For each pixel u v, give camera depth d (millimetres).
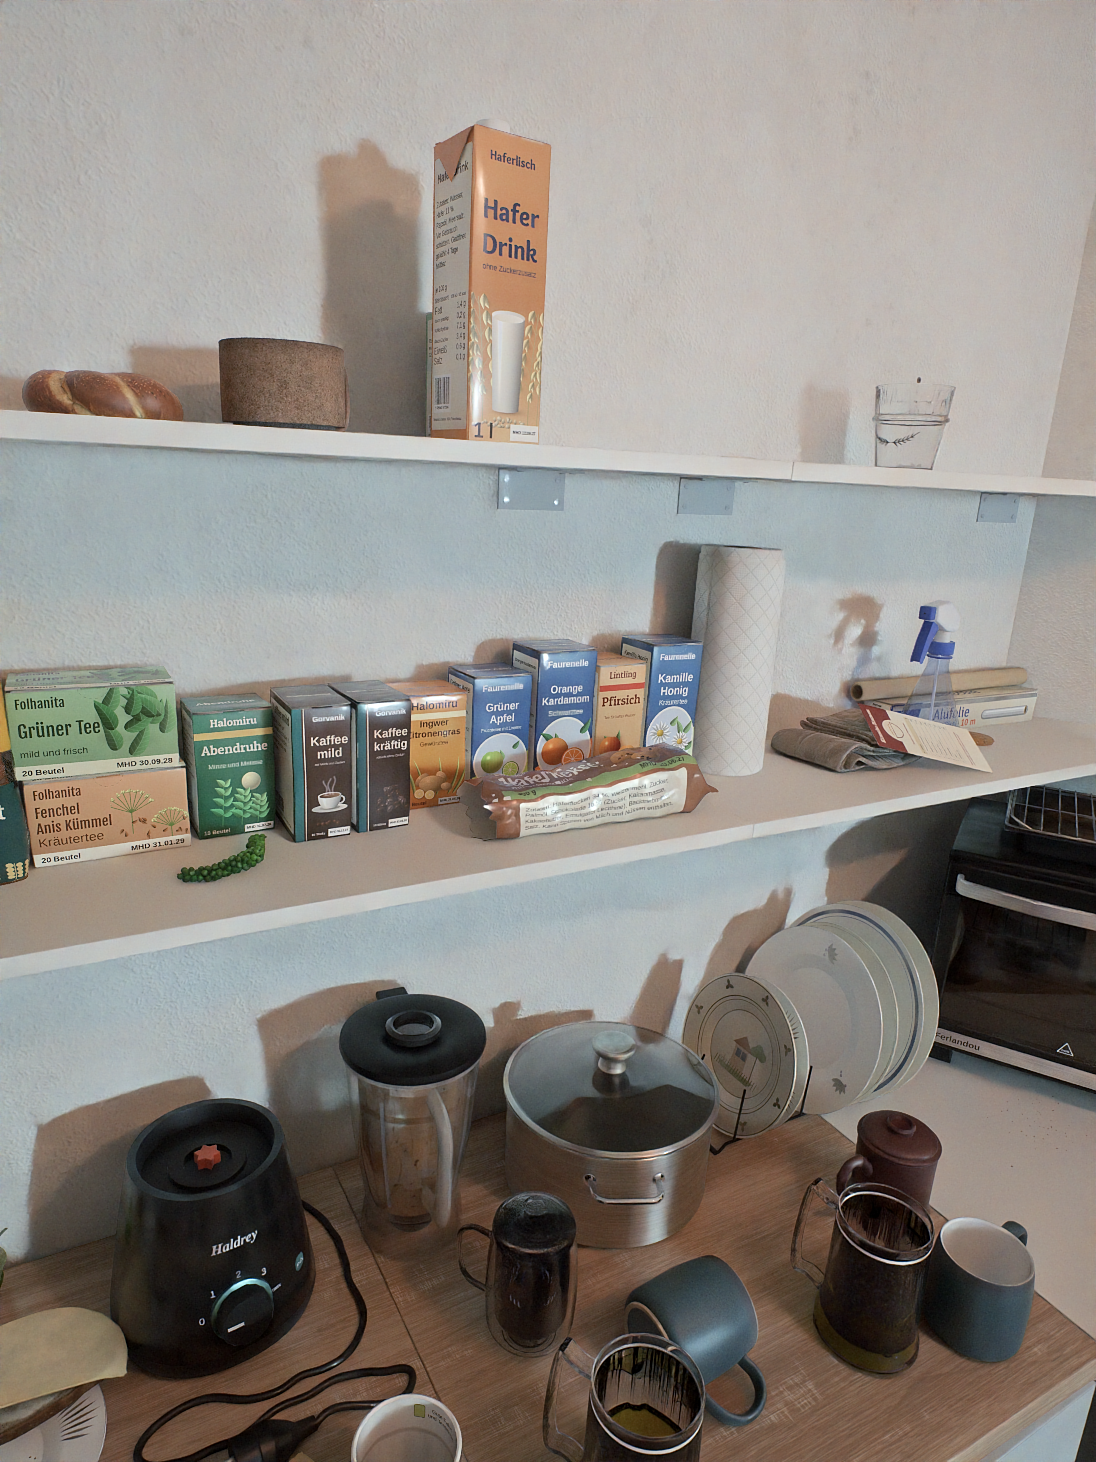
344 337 861
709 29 953
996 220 1213
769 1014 1150
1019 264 1254
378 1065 896
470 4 837
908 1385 861
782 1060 1121
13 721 730
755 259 1052
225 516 853
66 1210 957
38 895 717
